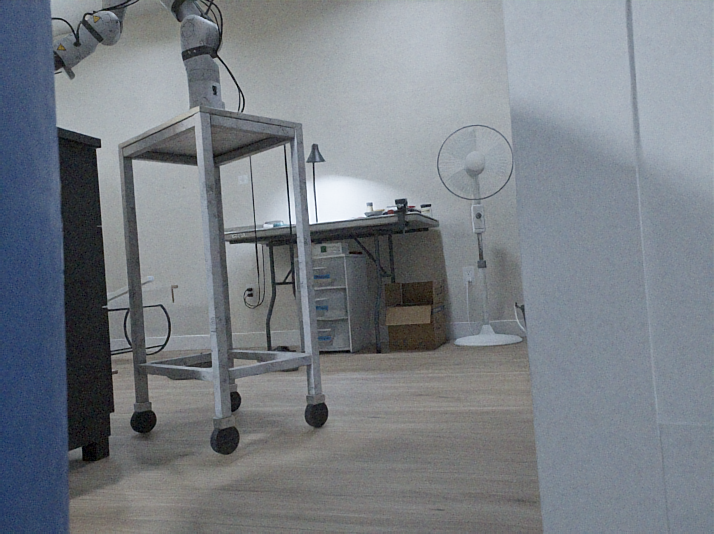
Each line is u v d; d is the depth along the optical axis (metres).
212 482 1.276
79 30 1.747
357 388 2.258
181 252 4.372
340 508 1.074
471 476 1.192
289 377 2.658
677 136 0.644
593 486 0.667
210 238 1.478
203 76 1.713
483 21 3.663
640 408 0.651
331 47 3.980
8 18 0.386
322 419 1.700
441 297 3.526
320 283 3.447
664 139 0.648
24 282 0.388
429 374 2.458
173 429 1.807
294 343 4.078
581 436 0.670
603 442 0.663
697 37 0.637
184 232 4.361
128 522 1.090
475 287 3.697
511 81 0.690
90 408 1.505
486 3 3.657
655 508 0.648
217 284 1.484
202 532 1.017
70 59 1.732
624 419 0.656
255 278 4.182
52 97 0.469
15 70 0.391
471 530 0.945
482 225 3.401
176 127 1.562
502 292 3.646
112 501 1.210
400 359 2.977
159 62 4.409
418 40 3.793
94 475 1.399
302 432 1.646
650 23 0.651
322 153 4.010
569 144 0.670
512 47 0.689
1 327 0.361
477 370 2.472
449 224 3.743
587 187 0.665
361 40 3.913
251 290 4.173
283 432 1.663
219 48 1.780
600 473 0.665
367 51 3.901
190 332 4.356
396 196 3.850
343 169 3.964
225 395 1.481
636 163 0.650
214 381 1.487
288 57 4.080
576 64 0.667
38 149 0.420
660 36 0.648
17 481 0.372
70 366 1.455
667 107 0.647
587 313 0.667
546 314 0.680
